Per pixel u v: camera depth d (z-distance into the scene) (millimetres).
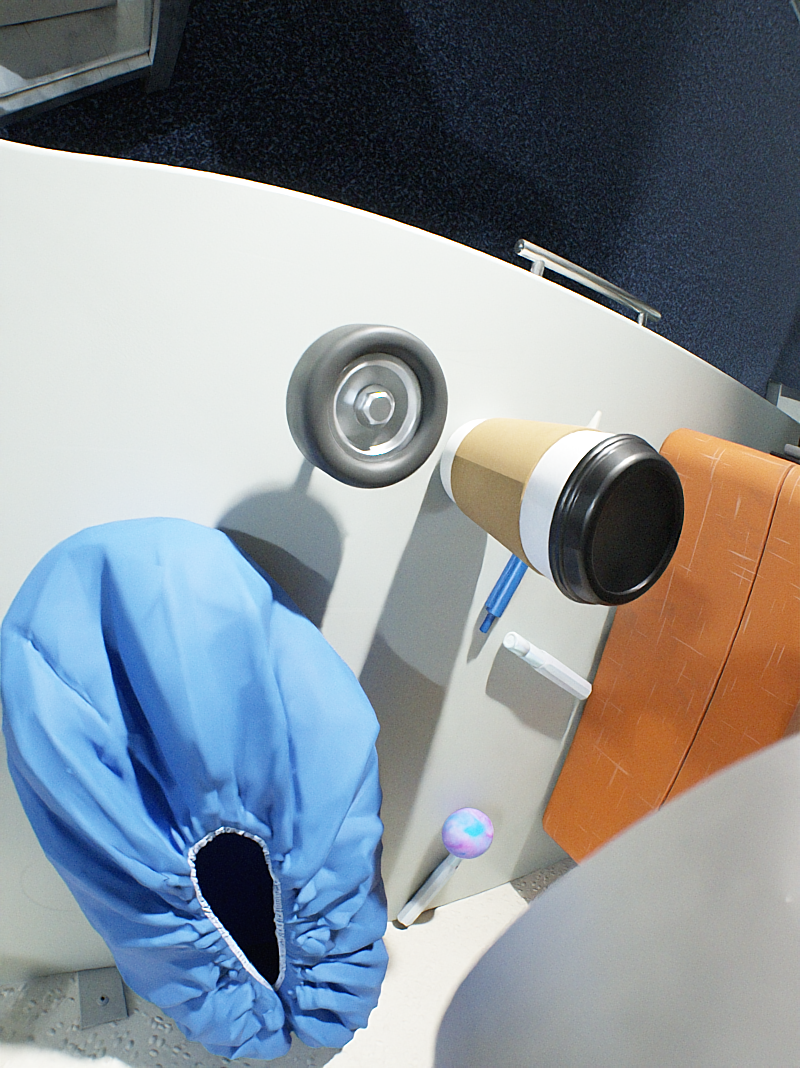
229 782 192
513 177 1092
